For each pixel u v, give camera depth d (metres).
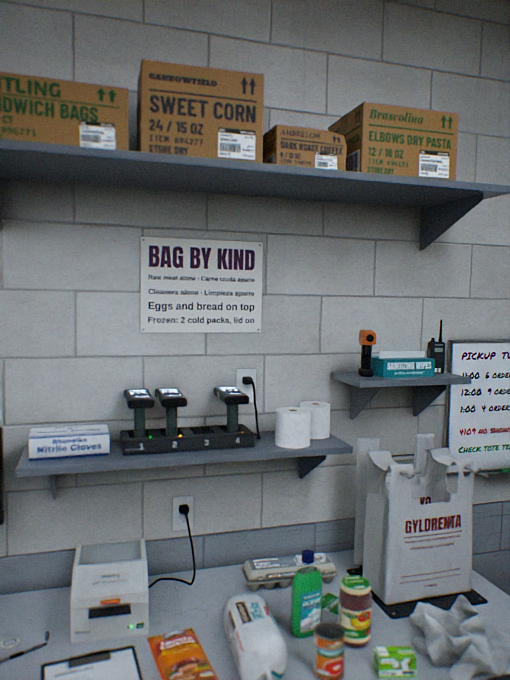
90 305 1.701
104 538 1.770
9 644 1.451
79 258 1.680
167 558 1.837
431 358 1.892
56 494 1.716
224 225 1.803
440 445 2.118
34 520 1.703
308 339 1.922
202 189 1.719
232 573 1.845
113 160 1.369
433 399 1.945
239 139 1.475
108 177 1.568
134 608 1.487
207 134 1.453
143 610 1.494
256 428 1.751
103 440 1.571
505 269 2.141
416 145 1.628
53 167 1.456
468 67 2.022
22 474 1.446
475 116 2.047
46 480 1.704
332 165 1.583
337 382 1.968
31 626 1.531
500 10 2.042
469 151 2.051
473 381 2.121
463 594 1.731
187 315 1.788
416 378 1.828
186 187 1.692
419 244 2.021
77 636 1.456
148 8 1.681
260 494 1.916
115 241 1.707
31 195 1.627
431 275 2.046
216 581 1.791
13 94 1.319
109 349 1.728
